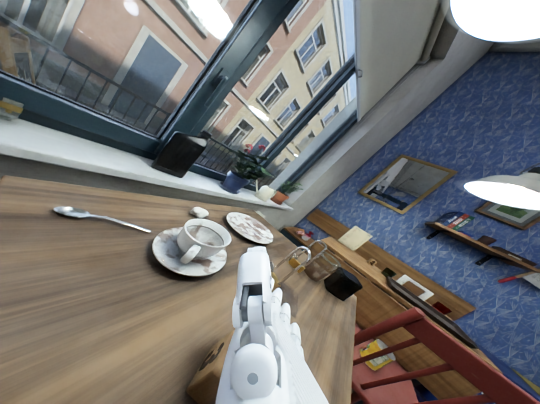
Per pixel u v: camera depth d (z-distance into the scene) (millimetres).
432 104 1724
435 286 1400
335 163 1387
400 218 1642
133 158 531
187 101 546
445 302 1351
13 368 117
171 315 202
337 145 1389
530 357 1119
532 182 741
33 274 168
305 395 68
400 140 1795
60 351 134
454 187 1497
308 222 2100
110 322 166
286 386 63
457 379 654
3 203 216
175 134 503
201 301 239
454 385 655
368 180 1864
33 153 308
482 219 1369
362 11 656
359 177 1918
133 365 148
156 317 191
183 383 155
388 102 1263
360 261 1092
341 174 1722
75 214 257
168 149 520
